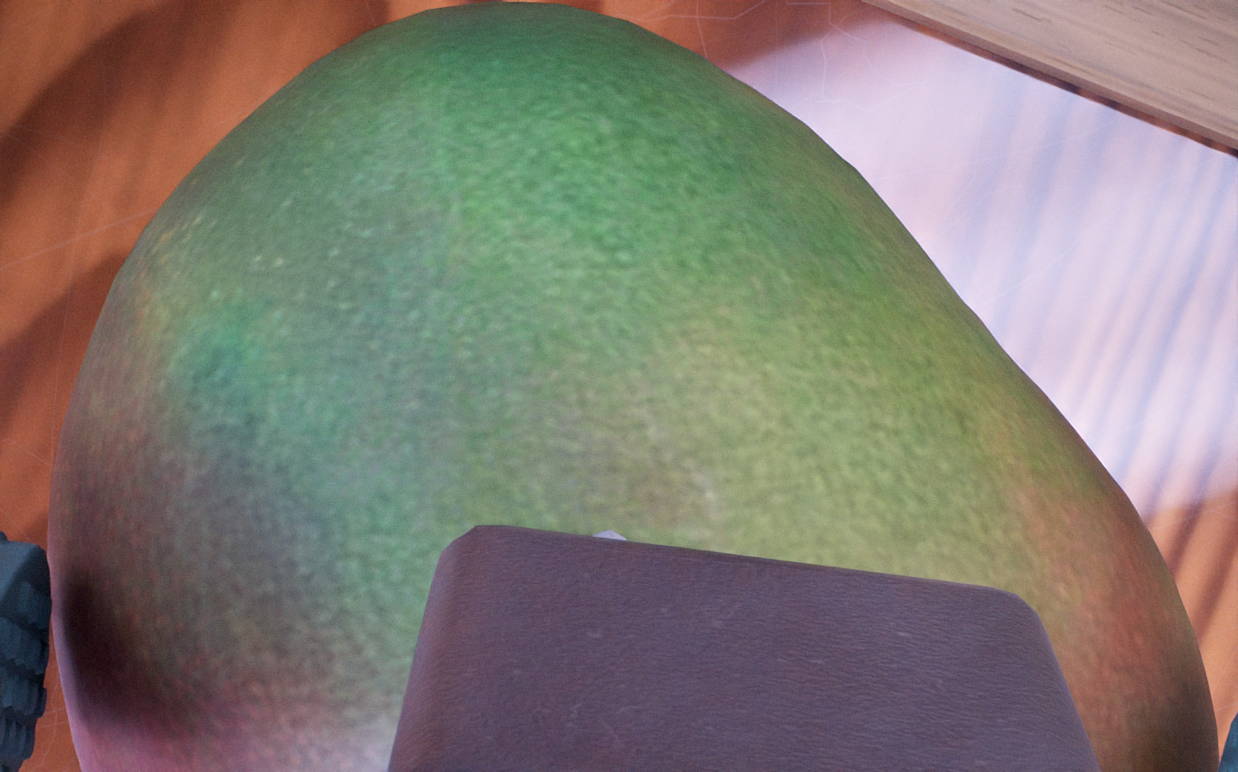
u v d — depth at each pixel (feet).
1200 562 1.299
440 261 0.704
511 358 0.692
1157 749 0.764
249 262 0.721
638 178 0.721
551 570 0.426
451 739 0.357
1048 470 0.759
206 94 1.226
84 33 1.218
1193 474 1.289
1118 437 1.283
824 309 0.727
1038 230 1.259
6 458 1.260
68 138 1.228
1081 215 1.258
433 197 0.714
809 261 0.734
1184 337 1.273
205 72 1.224
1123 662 0.755
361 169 0.724
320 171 0.729
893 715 0.388
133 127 1.228
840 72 1.238
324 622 0.689
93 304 1.245
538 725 0.365
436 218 0.711
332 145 0.733
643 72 0.750
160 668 0.717
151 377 0.725
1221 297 1.270
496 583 0.416
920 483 0.718
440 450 0.687
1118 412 1.280
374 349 0.697
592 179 0.717
